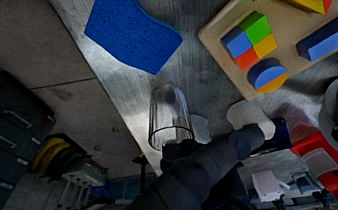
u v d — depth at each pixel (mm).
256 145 89
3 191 904
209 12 185
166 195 55
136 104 284
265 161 579
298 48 214
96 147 1879
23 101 1114
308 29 200
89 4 166
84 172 1906
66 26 179
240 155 79
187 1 174
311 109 361
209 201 64
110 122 1622
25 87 1199
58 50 1023
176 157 114
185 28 196
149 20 161
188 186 60
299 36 206
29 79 1153
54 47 1006
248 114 280
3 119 970
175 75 247
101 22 156
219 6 182
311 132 447
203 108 314
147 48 182
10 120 1009
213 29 191
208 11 184
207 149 76
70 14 171
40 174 1584
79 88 1264
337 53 252
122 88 254
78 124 1587
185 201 55
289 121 389
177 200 54
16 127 1038
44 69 1109
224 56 220
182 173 63
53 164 1699
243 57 196
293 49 217
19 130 1054
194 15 186
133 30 166
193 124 301
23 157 1050
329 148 425
